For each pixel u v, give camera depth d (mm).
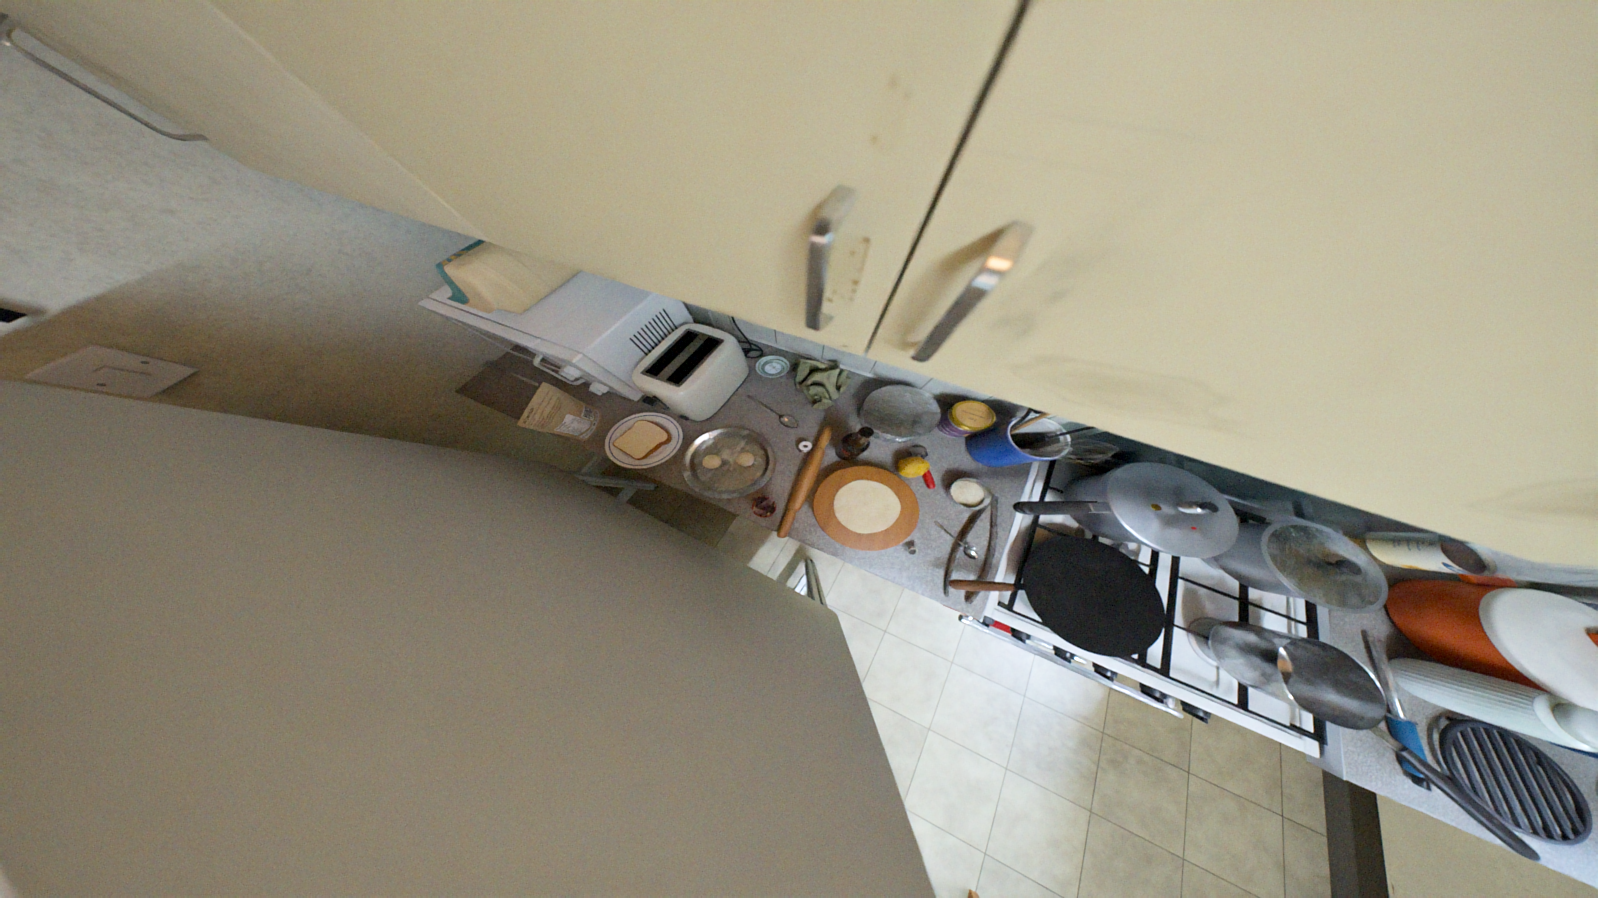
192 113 341
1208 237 111
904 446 760
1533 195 79
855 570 1415
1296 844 1031
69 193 387
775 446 764
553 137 181
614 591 402
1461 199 83
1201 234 111
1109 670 610
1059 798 1085
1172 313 140
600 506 737
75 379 443
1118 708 1190
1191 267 121
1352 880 968
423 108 199
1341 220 95
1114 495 562
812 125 125
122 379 471
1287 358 139
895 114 112
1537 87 67
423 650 218
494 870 137
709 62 119
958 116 106
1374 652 559
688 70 124
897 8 90
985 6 84
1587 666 462
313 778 140
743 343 912
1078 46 84
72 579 171
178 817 117
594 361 624
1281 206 97
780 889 176
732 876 172
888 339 240
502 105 174
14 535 178
